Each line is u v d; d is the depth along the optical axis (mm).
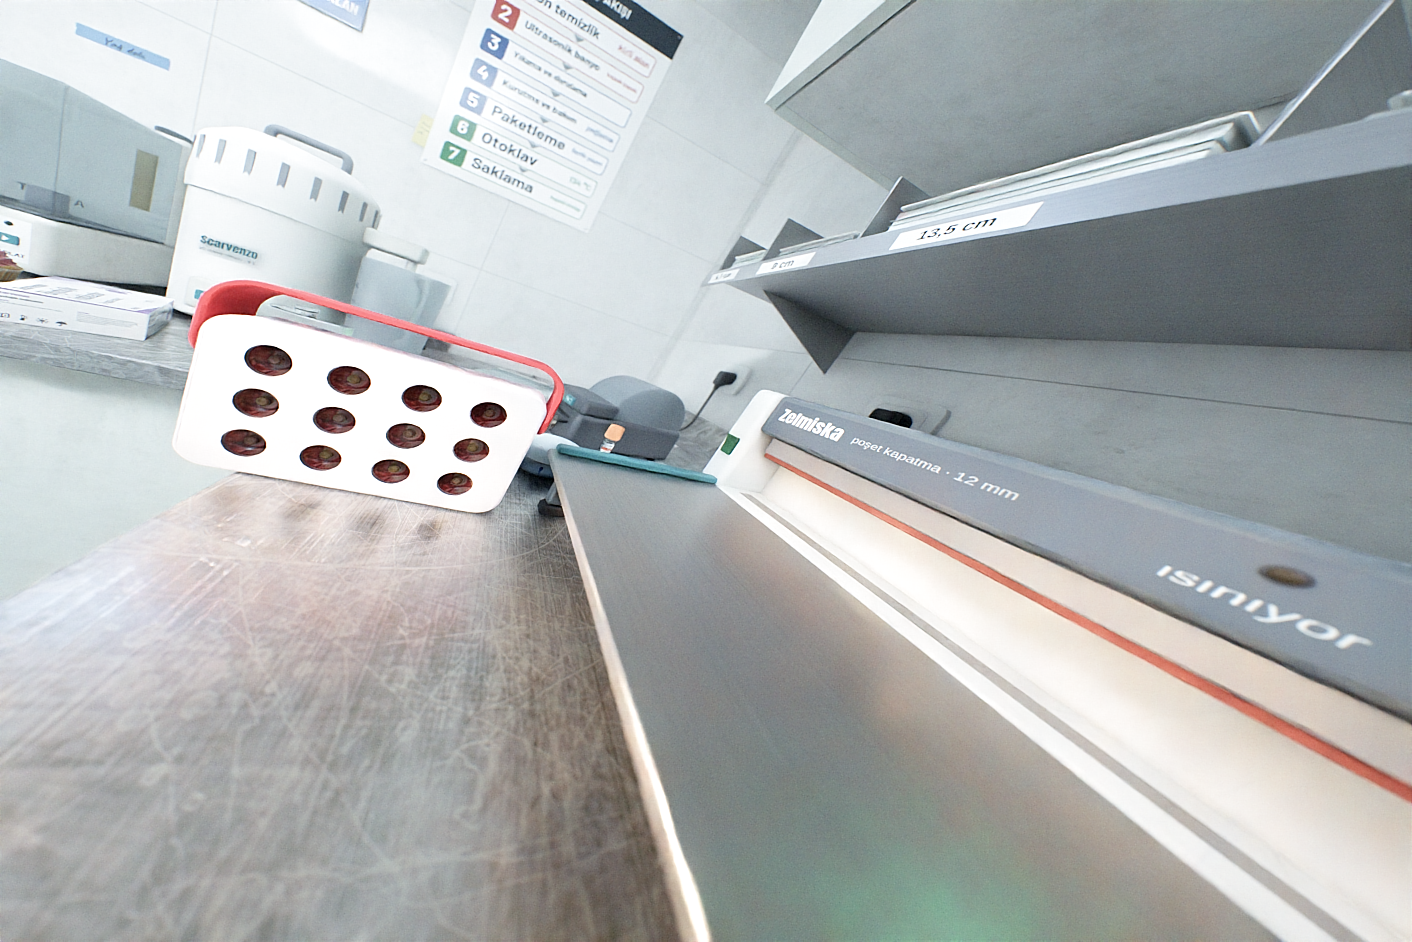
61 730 87
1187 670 119
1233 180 130
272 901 74
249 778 89
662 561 166
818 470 259
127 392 339
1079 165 186
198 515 164
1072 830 96
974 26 292
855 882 71
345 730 104
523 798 102
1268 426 233
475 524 224
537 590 185
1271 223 153
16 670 95
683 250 967
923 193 285
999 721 130
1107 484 136
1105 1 254
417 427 217
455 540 203
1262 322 220
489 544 209
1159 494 258
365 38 675
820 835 77
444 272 857
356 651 127
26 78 603
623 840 100
